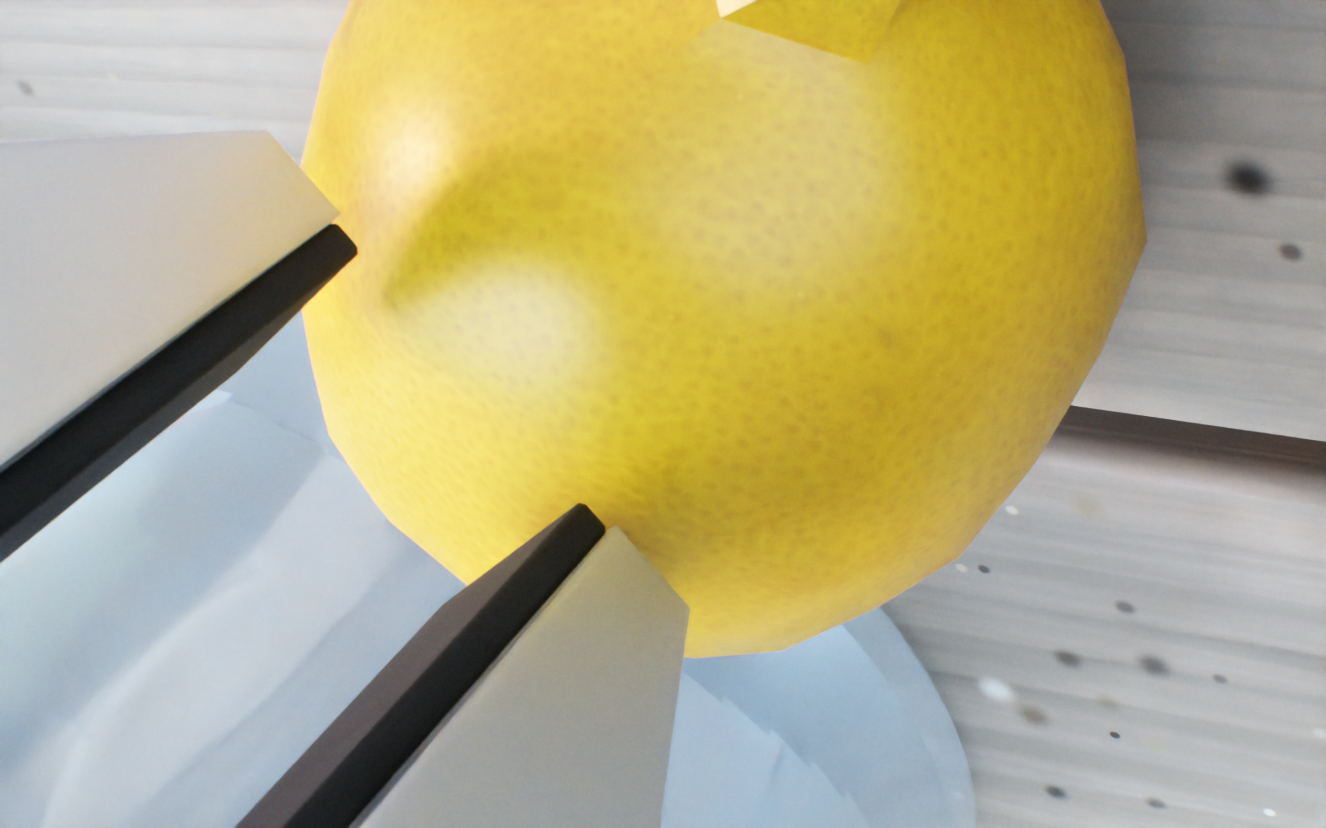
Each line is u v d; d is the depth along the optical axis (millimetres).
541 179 104
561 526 107
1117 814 207
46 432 88
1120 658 188
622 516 113
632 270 103
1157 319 156
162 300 95
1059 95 108
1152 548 175
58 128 203
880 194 103
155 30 184
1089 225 111
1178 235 149
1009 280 107
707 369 106
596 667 102
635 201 103
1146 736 195
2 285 89
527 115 105
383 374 117
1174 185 146
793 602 120
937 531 120
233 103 187
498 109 106
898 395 107
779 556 115
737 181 102
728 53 102
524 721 97
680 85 102
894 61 102
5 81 201
